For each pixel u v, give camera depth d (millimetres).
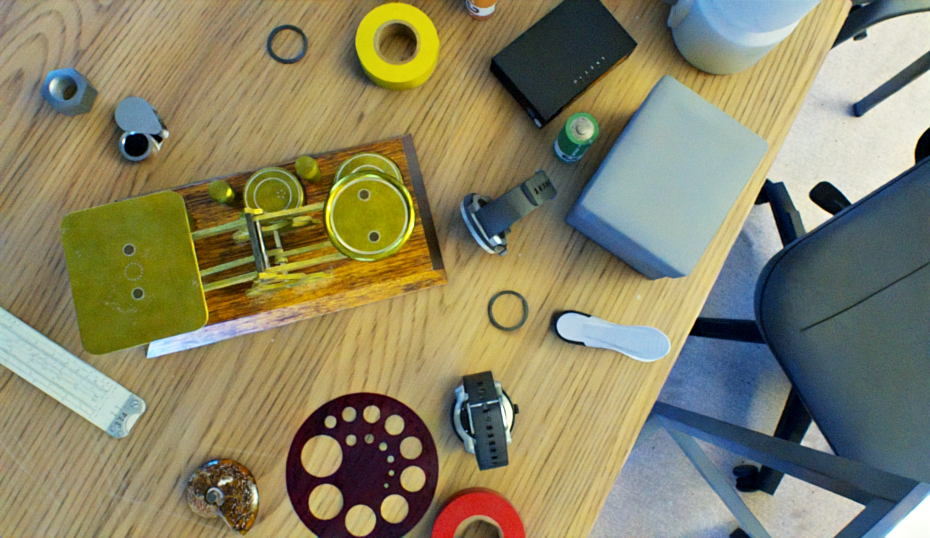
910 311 796
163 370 462
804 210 1297
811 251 793
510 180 494
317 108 490
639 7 516
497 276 485
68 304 463
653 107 434
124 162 476
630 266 493
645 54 512
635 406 481
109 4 488
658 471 1221
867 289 792
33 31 482
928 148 893
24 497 447
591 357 483
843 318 791
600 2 490
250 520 444
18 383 455
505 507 450
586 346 484
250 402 464
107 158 476
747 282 1273
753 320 1153
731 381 1249
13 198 468
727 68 498
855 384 795
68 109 466
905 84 1140
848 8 529
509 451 472
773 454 668
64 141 475
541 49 483
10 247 465
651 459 1223
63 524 447
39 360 453
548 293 486
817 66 521
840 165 1312
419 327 477
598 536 1201
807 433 1248
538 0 511
